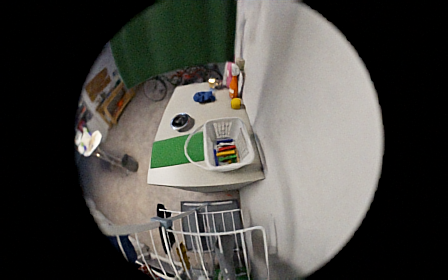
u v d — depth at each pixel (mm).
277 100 248
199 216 920
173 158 391
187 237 743
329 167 100
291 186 205
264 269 193
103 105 927
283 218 214
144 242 502
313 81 111
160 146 417
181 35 100
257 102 393
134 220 670
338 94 68
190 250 613
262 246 314
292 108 191
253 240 477
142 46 85
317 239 66
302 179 168
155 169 361
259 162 405
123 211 671
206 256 610
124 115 1831
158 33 74
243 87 564
